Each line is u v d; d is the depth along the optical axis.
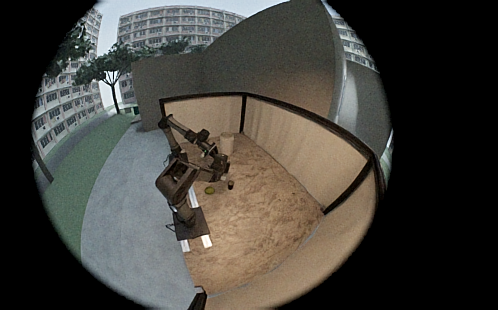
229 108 1.254
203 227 0.449
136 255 0.567
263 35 0.779
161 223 1.095
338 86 0.452
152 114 3.486
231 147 1.008
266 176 0.791
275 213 0.506
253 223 0.479
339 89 0.505
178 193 0.251
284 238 0.343
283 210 0.510
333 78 0.355
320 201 0.448
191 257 0.316
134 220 1.035
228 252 0.342
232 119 1.355
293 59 0.636
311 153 0.565
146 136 3.370
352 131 0.862
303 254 0.158
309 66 0.520
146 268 0.444
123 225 0.900
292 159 0.750
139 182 1.697
